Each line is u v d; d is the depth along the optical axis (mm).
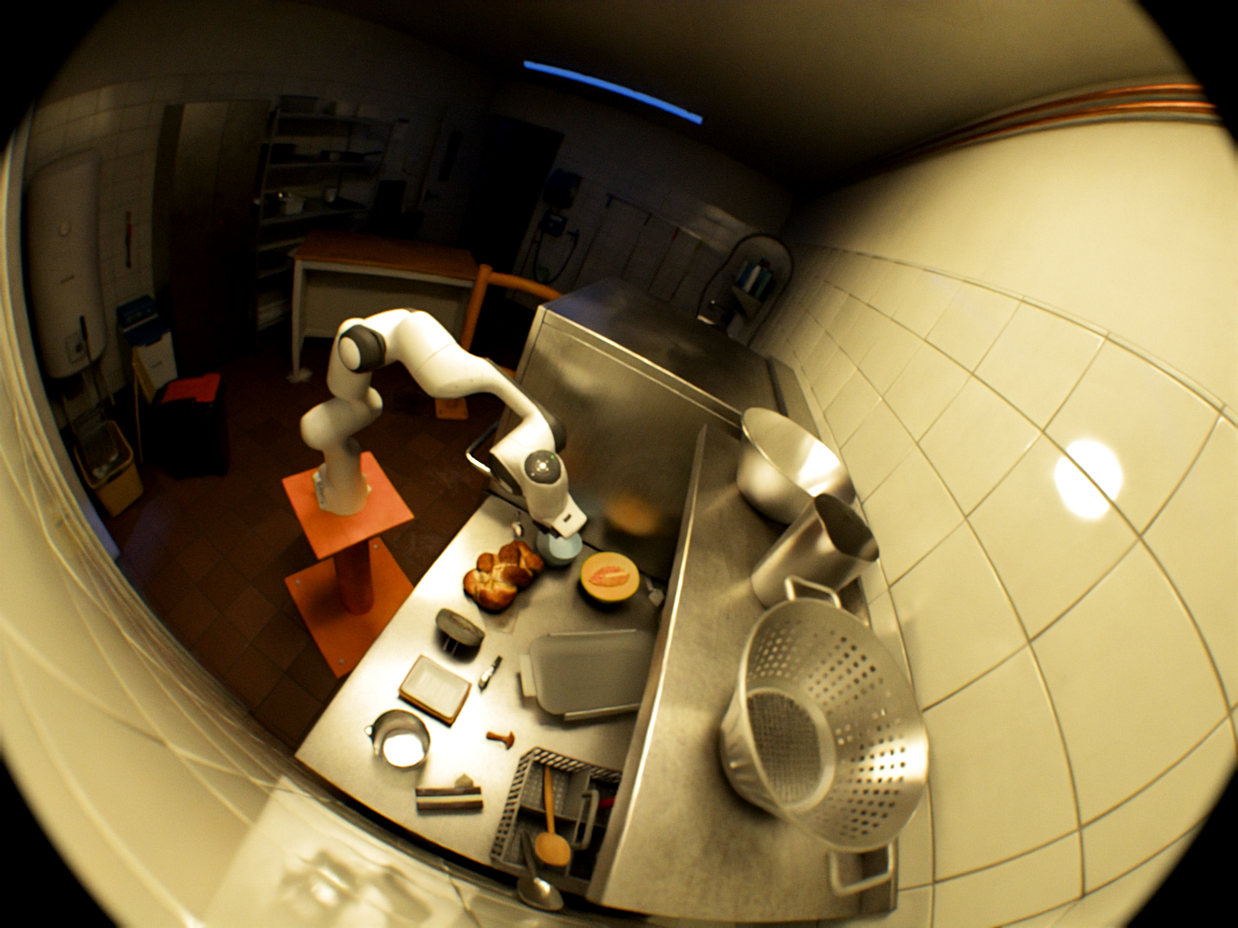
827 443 903
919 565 459
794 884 216
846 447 809
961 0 244
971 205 592
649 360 868
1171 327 138
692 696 354
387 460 2170
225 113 954
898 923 150
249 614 1191
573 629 952
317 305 2245
